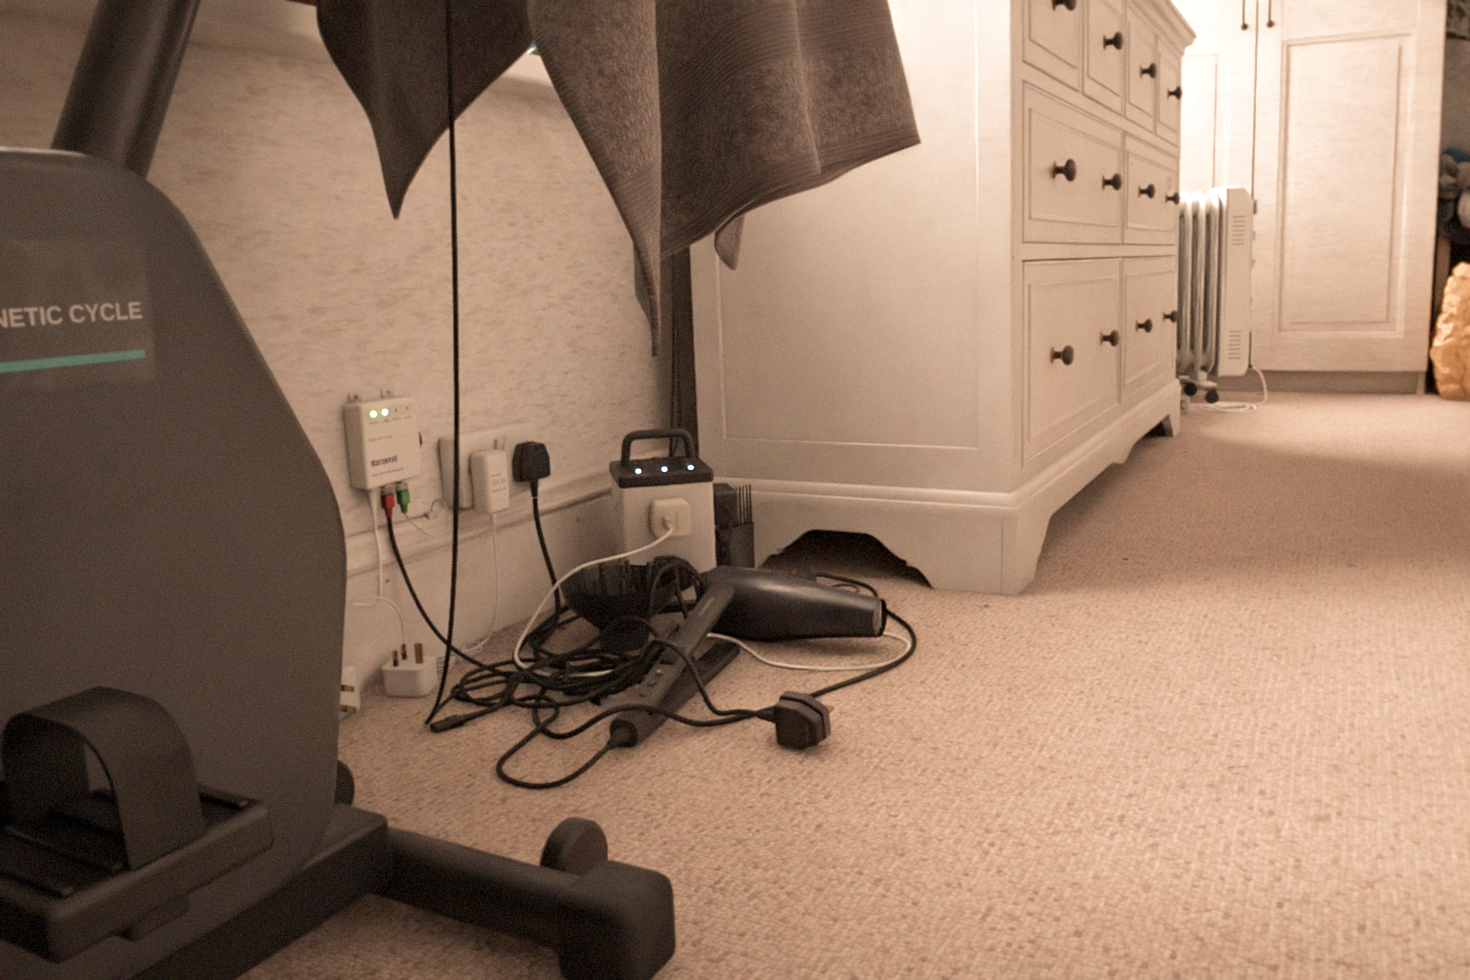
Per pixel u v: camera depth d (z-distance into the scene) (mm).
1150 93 2323
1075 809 923
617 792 989
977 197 1461
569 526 1571
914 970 720
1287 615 1390
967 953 736
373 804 982
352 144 1223
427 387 1344
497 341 1449
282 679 659
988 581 1535
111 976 571
